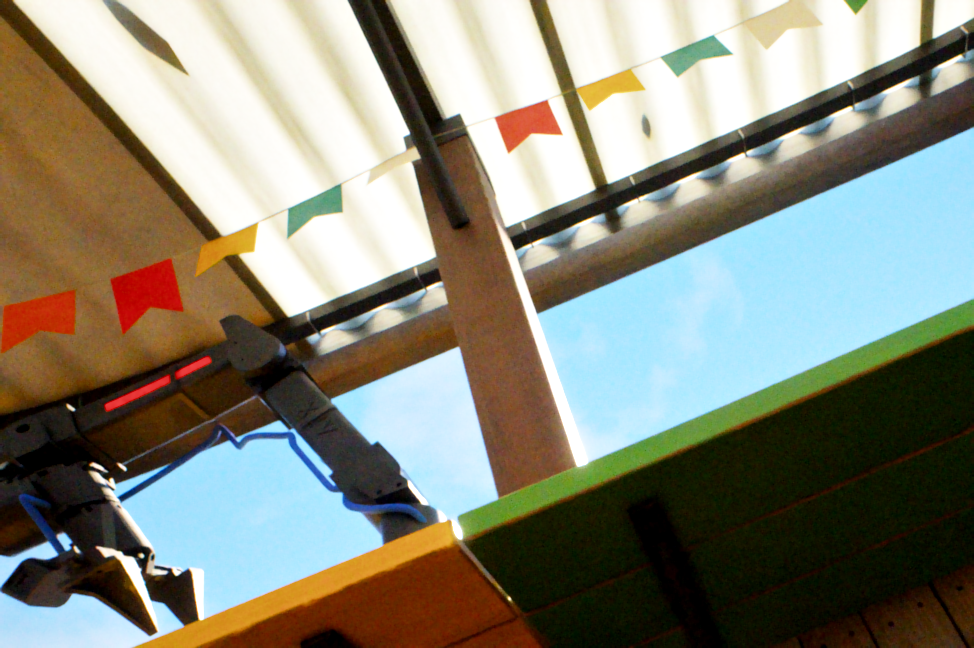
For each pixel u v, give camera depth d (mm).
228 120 1944
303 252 2170
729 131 2299
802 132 2354
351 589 700
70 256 2064
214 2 1804
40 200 2004
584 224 2372
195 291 2180
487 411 1360
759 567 870
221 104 1926
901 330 703
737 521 794
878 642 1012
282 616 701
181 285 2155
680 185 2363
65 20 1822
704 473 723
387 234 2221
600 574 792
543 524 710
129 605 849
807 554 880
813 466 765
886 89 2256
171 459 2472
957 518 920
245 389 949
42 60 1838
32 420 900
